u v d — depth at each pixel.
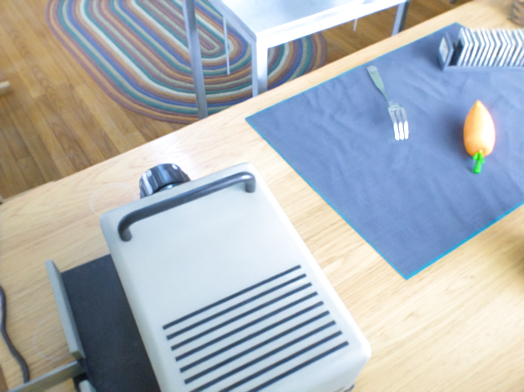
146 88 2.109
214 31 2.388
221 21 2.441
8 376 0.565
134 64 2.227
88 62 2.239
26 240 0.688
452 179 0.741
